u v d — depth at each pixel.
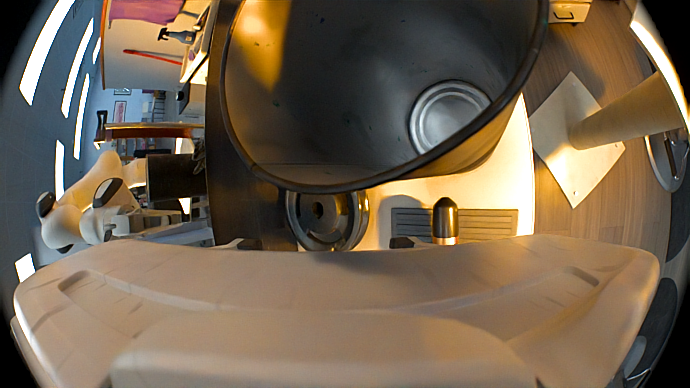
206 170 0.242
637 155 0.306
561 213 0.644
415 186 0.230
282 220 0.338
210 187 0.246
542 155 0.675
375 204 0.262
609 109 0.239
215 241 0.248
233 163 0.273
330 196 0.256
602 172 0.476
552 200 0.671
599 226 0.504
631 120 0.148
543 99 0.635
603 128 0.293
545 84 0.610
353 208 0.238
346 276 0.051
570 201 0.603
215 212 0.251
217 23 0.229
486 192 0.185
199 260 0.055
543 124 0.650
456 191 0.203
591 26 0.308
